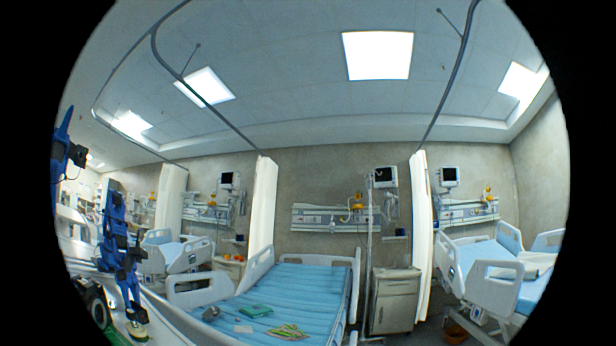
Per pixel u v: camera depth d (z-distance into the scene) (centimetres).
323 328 88.2
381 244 225.4
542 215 101.1
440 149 238.1
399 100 196.2
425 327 148.7
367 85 180.7
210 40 124.2
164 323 23.3
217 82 177.8
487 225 188.6
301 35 128.4
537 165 121.3
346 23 114.2
